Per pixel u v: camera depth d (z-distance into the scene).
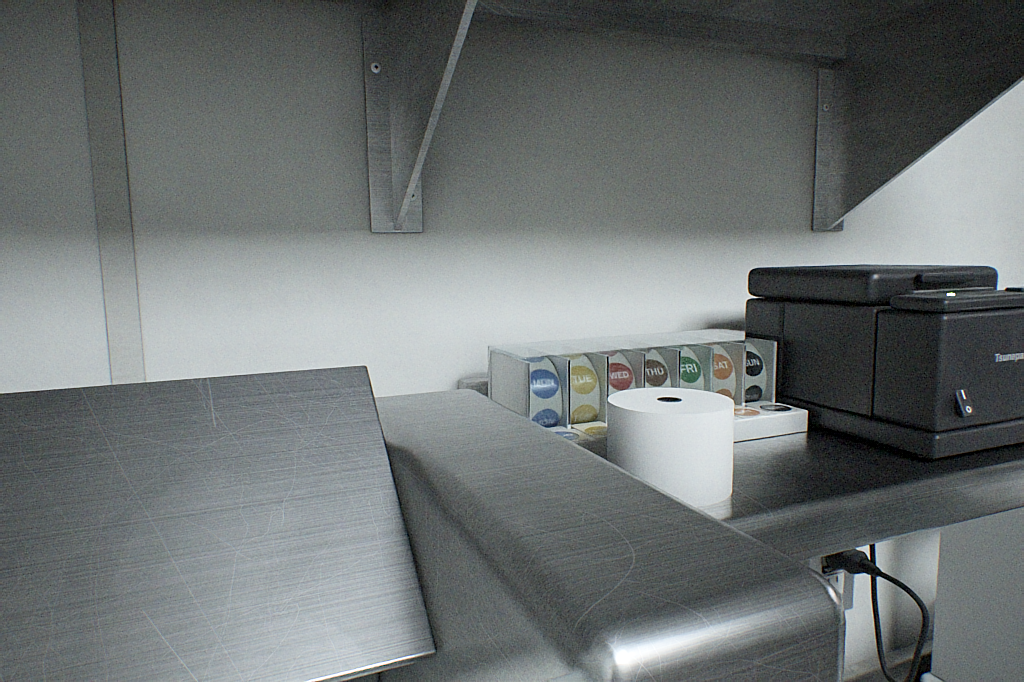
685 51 0.656
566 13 0.585
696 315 0.695
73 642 0.260
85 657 0.257
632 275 0.661
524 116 0.600
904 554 0.861
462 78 0.575
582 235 0.635
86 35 0.468
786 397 0.590
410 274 0.576
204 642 0.270
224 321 0.524
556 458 0.315
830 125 0.731
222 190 0.513
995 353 0.478
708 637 0.177
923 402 0.471
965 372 0.468
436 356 0.593
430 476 0.303
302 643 0.278
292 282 0.540
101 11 0.470
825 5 0.618
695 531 0.231
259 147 0.520
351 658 0.278
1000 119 0.840
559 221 0.624
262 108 0.518
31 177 0.467
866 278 0.508
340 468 0.342
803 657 0.188
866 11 0.636
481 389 0.588
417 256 0.577
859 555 0.734
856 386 0.521
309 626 0.284
